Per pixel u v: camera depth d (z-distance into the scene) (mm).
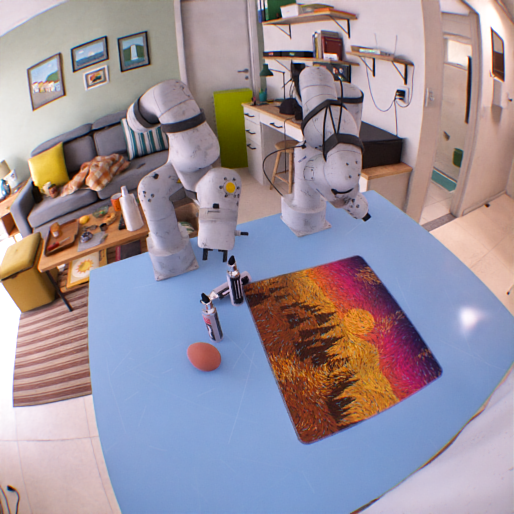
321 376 537
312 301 692
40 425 932
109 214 1586
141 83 2296
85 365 1276
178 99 456
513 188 2424
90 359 576
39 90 1755
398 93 1336
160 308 701
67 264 1691
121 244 1827
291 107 1893
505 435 143
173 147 516
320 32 1457
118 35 1828
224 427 466
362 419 450
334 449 412
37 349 1319
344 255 814
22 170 2156
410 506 183
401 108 1387
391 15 1014
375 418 448
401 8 911
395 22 1028
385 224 922
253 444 436
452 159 3356
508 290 1432
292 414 479
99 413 469
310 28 1740
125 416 472
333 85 513
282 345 604
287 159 2570
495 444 148
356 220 945
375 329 611
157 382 542
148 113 494
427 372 500
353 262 787
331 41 1495
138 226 1482
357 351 573
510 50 1118
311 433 443
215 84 2673
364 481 346
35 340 1371
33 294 1493
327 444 422
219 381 545
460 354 514
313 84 506
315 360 568
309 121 525
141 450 415
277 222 956
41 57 1524
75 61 1783
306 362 566
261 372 558
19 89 1598
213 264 818
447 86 2820
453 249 1830
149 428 457
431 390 466
